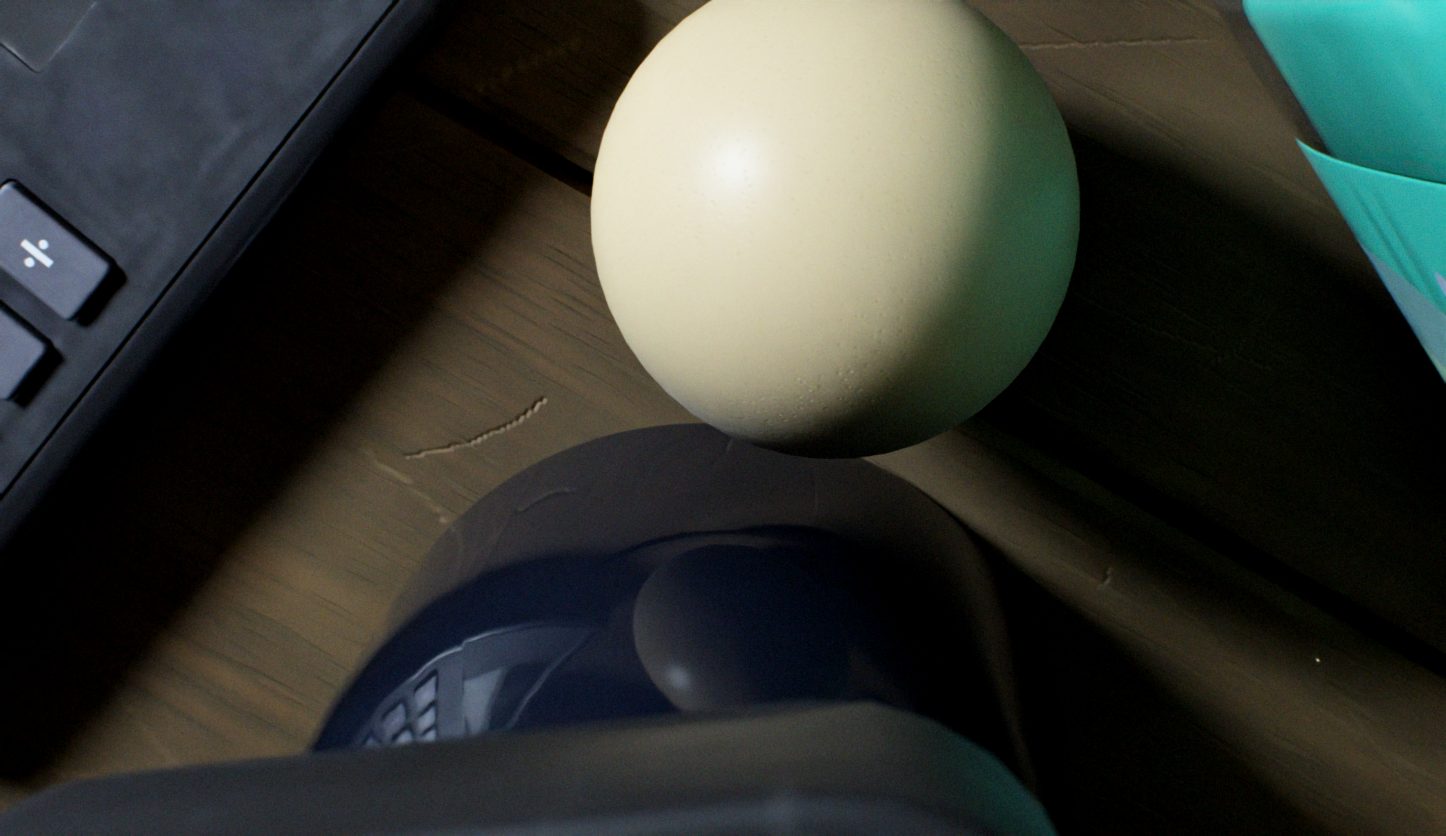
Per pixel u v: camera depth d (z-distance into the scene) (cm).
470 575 28.0
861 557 28.3
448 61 31.0
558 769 10.9
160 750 33.1
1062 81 30.5
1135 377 31.2
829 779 10.0
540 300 31.5
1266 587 31.6
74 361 30.6
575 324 31.6
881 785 9.7
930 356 25.8
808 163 25.3
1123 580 31.7
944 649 27.4
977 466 31.5
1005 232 25.8
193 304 30.3
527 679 25.6
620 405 31.7
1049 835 10.9
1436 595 31.4
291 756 12.0
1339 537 31.4
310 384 32.0
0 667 33.0
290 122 29.8
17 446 30.8
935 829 9.5
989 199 25.6
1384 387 31.0
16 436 30.8
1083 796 32.3
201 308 30.4
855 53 25.7
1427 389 30.9
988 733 26.7
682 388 26.7
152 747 33.1
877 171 25.3
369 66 29.6
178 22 29.6
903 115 25.4
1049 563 31.7
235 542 32.5
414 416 31.9
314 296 31.7
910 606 27.8
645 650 25.7
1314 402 31.1
